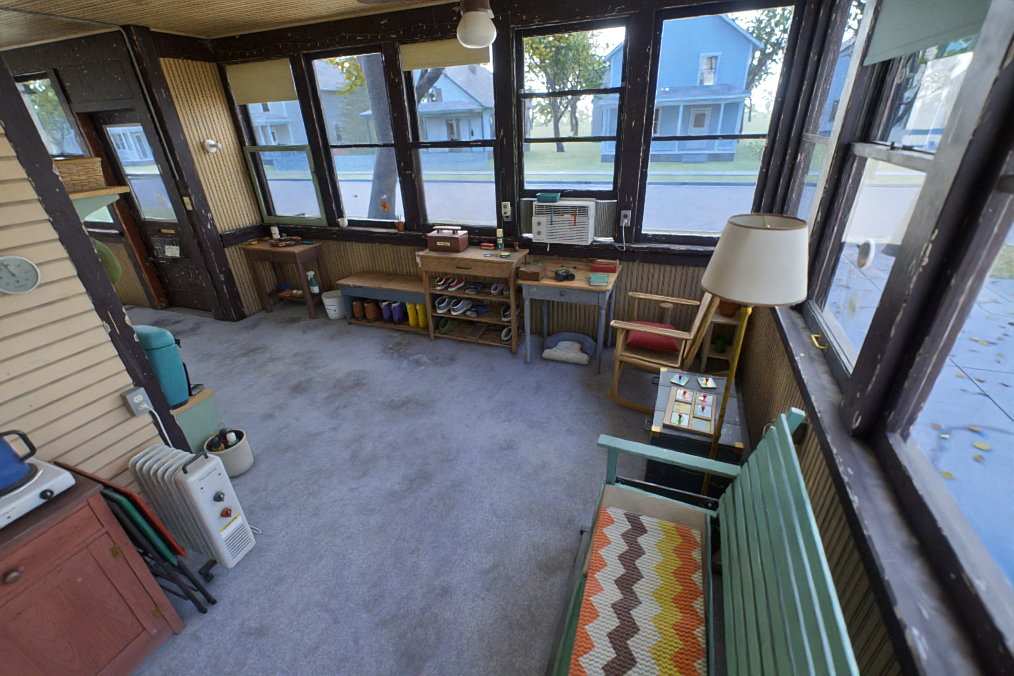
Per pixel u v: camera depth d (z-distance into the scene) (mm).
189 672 1643
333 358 3834
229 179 4369
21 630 1311
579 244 3517
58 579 1374
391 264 4382
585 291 3154
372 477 2518
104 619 1516
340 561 2038
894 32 1456
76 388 1697
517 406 3086
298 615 1820
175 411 2403
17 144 1460
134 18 3284
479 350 3862
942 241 1044
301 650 1697
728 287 1427
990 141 941
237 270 4578
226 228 4407
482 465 2570
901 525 1041
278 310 4906
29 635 1330
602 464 2539
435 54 3353
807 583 972
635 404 2967
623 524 1583
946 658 789
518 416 2981
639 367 3437
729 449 1986
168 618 1722
